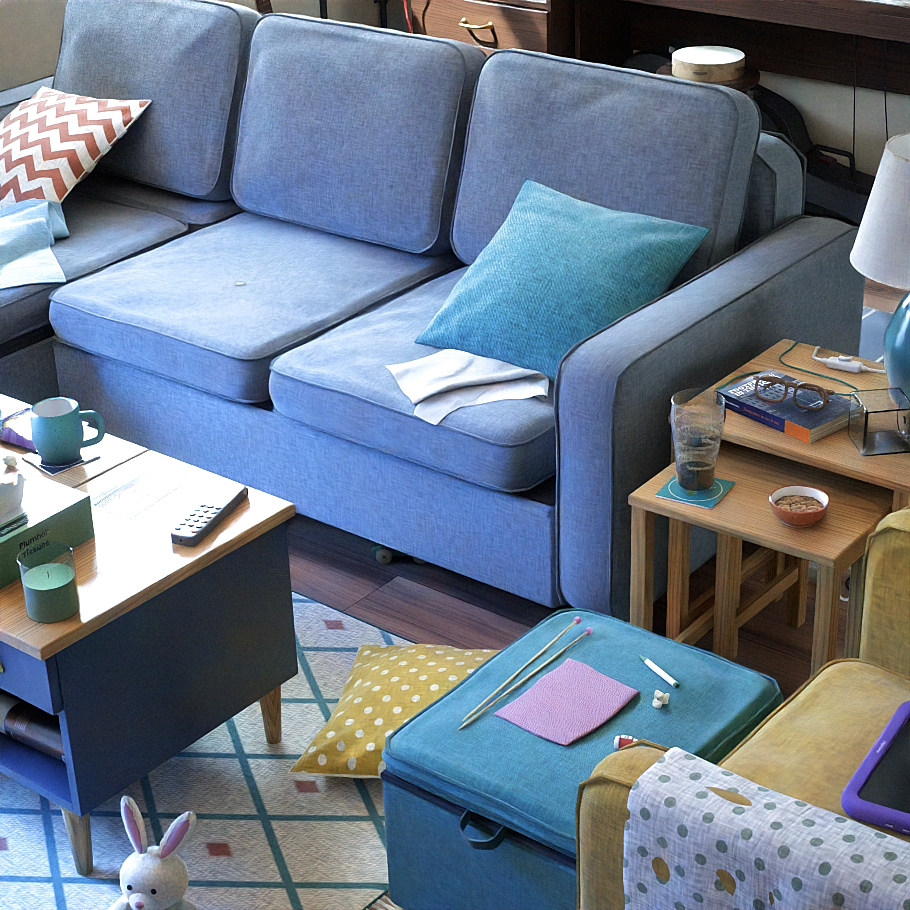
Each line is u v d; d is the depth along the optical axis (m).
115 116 4.225
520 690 2.595
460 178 3.791
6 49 4.860
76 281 3.885
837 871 1.862
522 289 3.388
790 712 2.437
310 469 3.539
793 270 3.367
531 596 3.290
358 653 3.268
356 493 3.482
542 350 3.344
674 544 3.109
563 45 5.312
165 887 2.527
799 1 4.721
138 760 2.802
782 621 3.407
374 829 2.890
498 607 3.481
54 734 2.808
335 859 2.829
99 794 2.752
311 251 3.940
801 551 2.725
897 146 2.912
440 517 3.362
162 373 3.685
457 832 2.473
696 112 3.437
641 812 1.991
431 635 3.401
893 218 2.815
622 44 5.473
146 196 4.357
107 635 2.677
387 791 2.536
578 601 3.208
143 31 4.266
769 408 2.959
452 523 3.348
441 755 2.473
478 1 5.354
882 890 1.835
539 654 2.671
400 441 3.314
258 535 2.869
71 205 4.289
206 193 4.209
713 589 3.269
